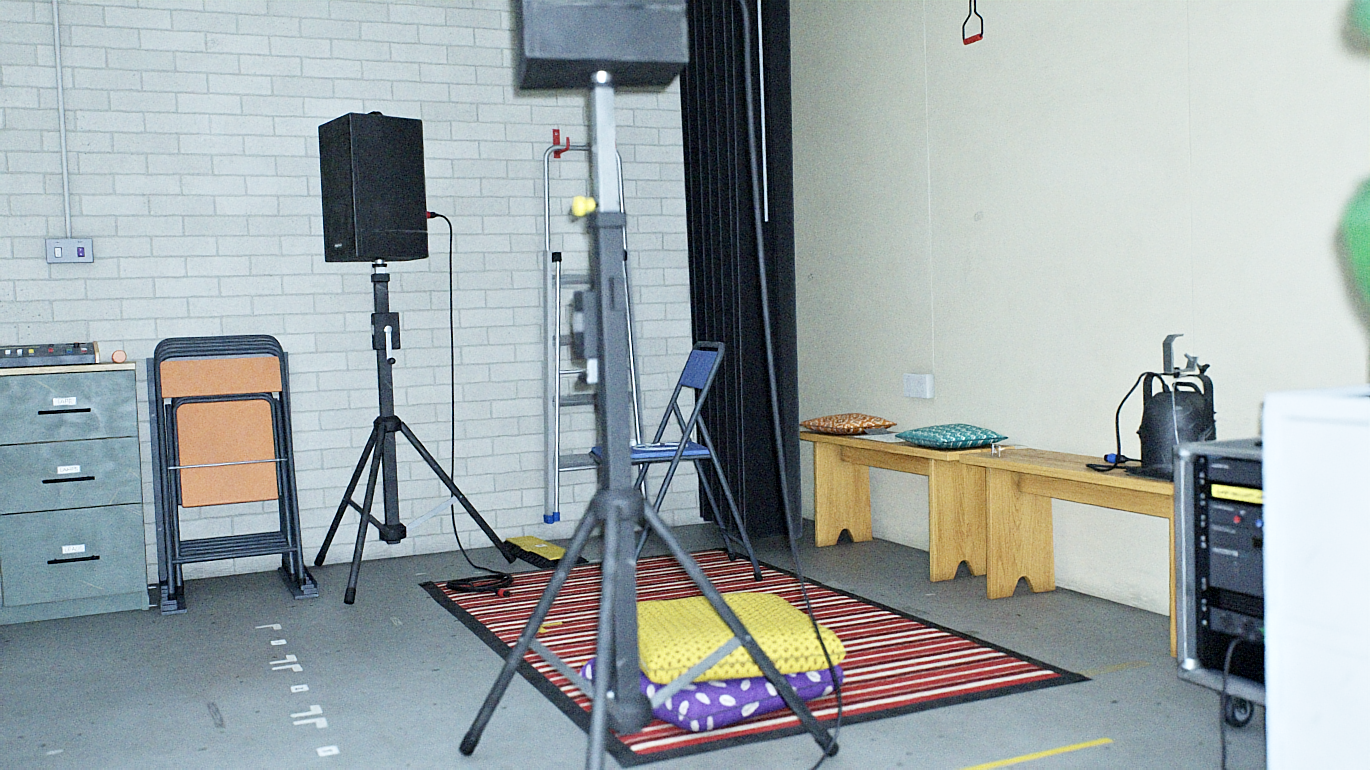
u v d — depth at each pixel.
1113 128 3.640
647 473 5.334
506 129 5.042
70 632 3.841
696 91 5.041
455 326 4.982
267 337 4.600
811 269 5.312
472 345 5.012
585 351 2.299
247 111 4.644
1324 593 1.717
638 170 5.276
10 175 4.338
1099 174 3.703
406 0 4.867
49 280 4.397
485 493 5.052
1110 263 3.681
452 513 4.617
